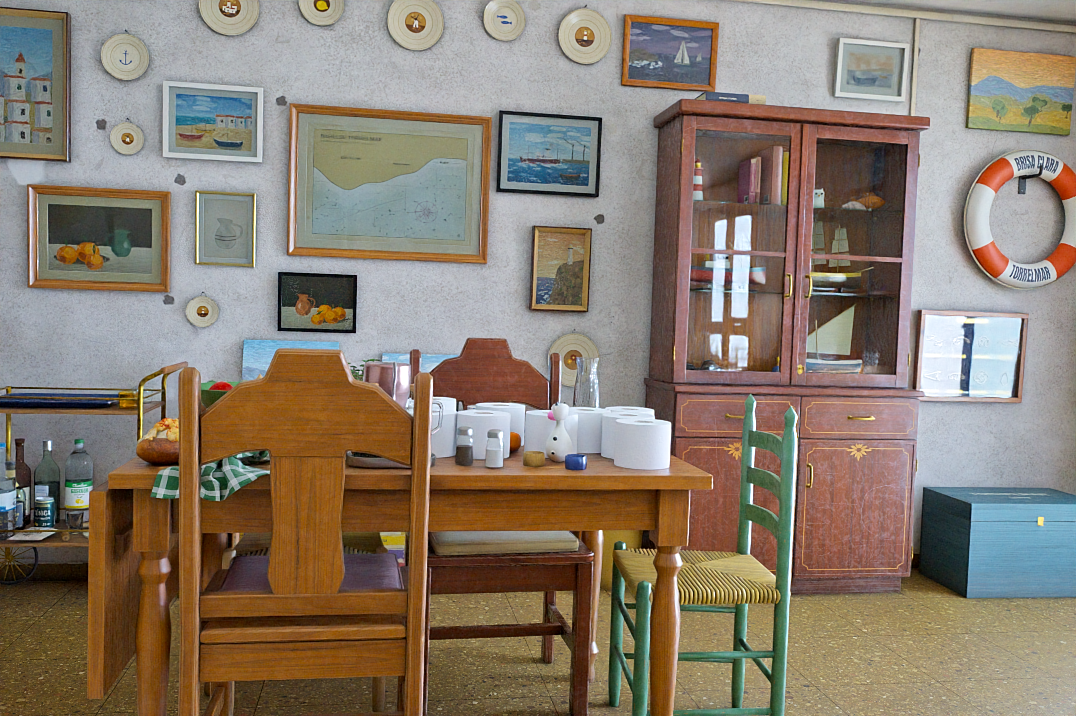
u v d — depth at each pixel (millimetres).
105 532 1768
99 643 1775
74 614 3177
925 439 4132
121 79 3481
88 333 3523
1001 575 3731
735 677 2566
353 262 3674
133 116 3509
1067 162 4179
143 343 3558
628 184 3845
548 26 3755
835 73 3956
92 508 1760
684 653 2204
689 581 2258
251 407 1740
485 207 3725
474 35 3707
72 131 3476
